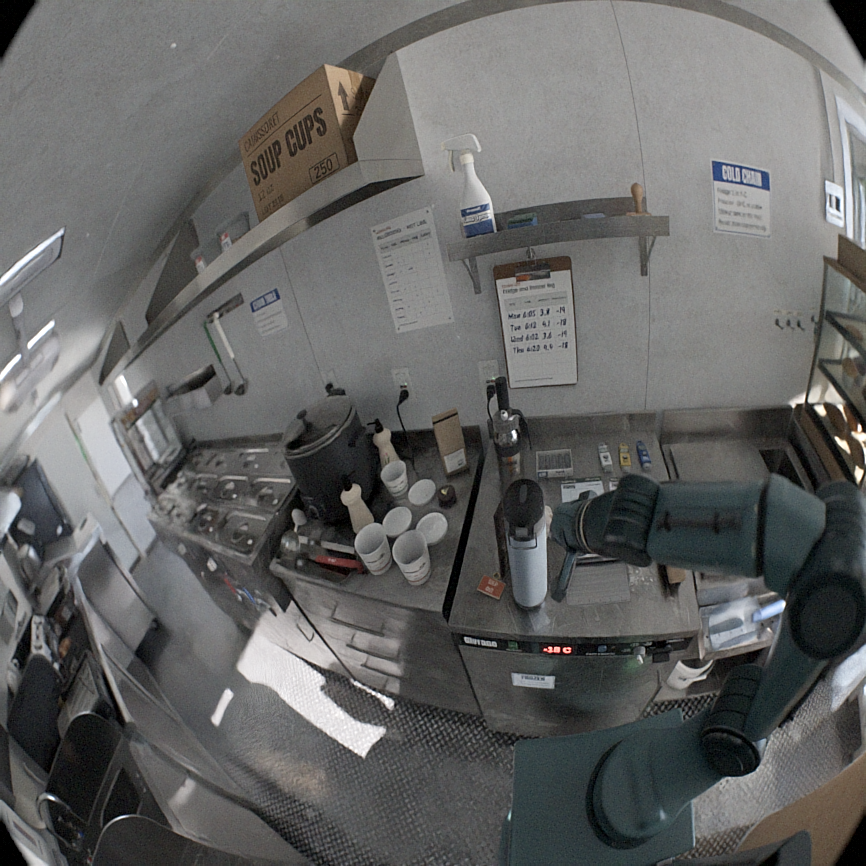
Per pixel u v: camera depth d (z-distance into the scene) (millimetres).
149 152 524
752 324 632
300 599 1095
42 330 694
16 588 687
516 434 889
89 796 288
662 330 778
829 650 76
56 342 878
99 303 1197
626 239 706
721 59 324
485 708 970
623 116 550
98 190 452
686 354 777
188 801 561
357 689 1506
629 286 762
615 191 657
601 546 329
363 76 589
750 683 199
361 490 1076
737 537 170
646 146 563
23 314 410
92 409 2227
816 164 268
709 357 746
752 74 285
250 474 1392
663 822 191
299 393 1361
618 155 607
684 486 243
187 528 1233
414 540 864
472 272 896
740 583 511
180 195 912
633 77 483
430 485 1084
